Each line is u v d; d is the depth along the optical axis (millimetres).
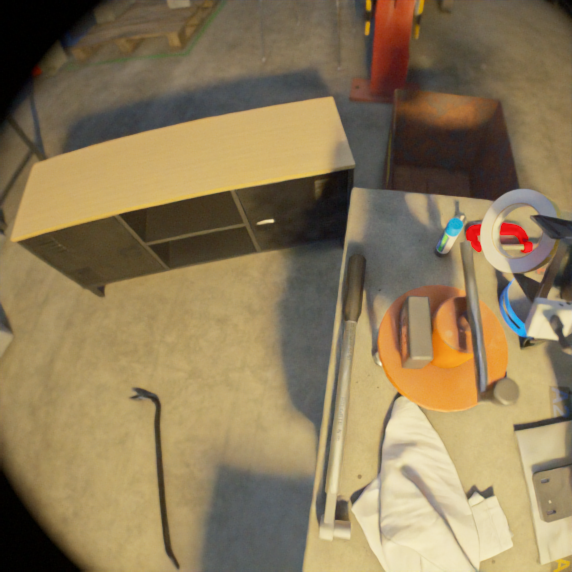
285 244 1314
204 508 1044
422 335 374
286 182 1007
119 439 1137
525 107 1856
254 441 1136
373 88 1812
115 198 965
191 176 990
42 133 1898
